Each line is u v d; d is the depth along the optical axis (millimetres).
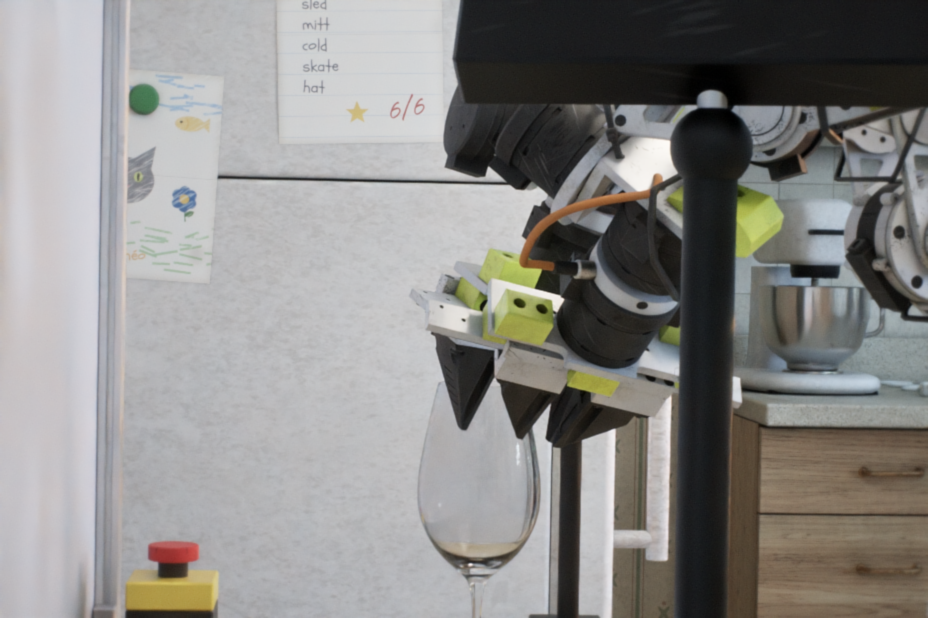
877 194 1455
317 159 2121
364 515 2134
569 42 720
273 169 2118
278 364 2123
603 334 1272
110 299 1802
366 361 2131
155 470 2115
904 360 4276
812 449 3673
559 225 1373
